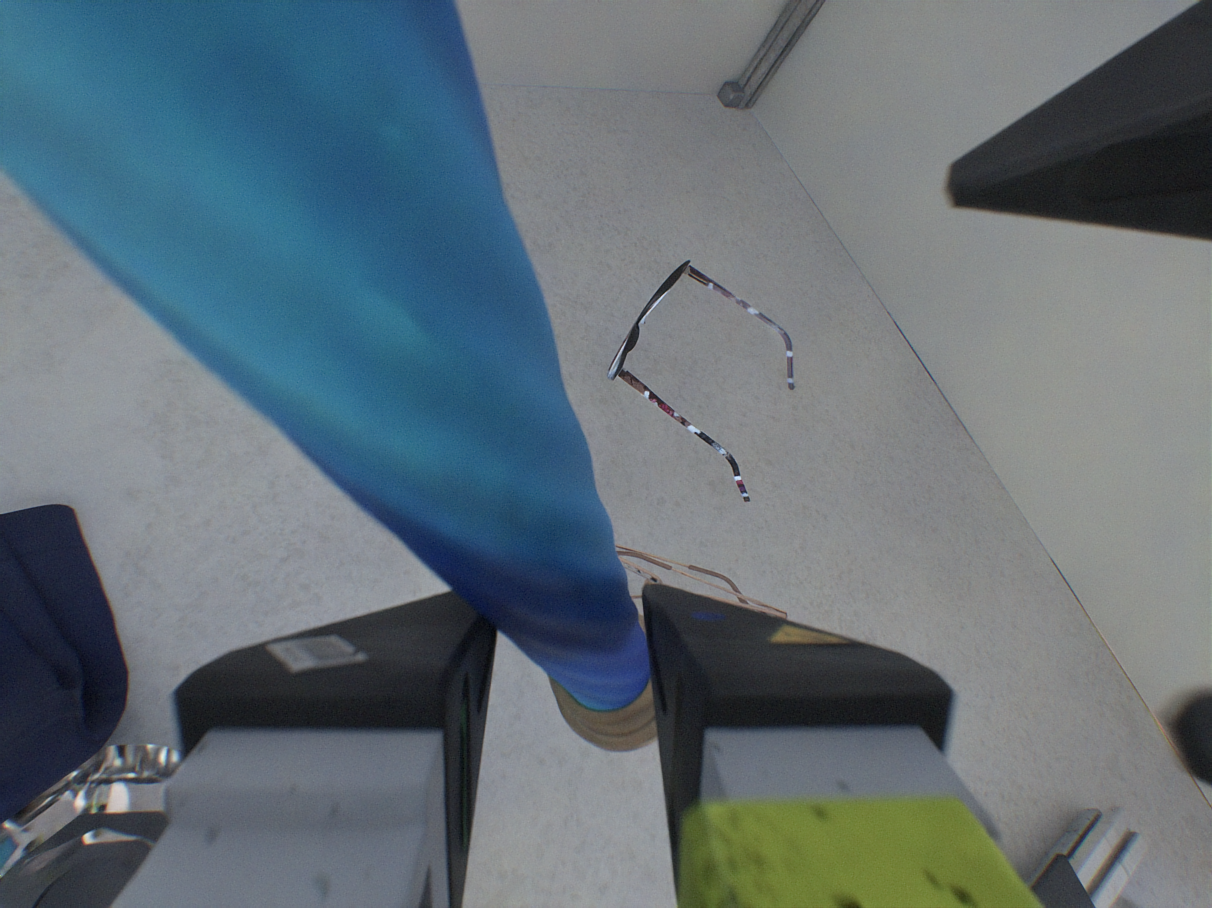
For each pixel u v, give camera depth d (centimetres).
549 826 34.2
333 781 6.1
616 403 48.2
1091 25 49.1
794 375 57.4
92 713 27.0
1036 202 7.0
